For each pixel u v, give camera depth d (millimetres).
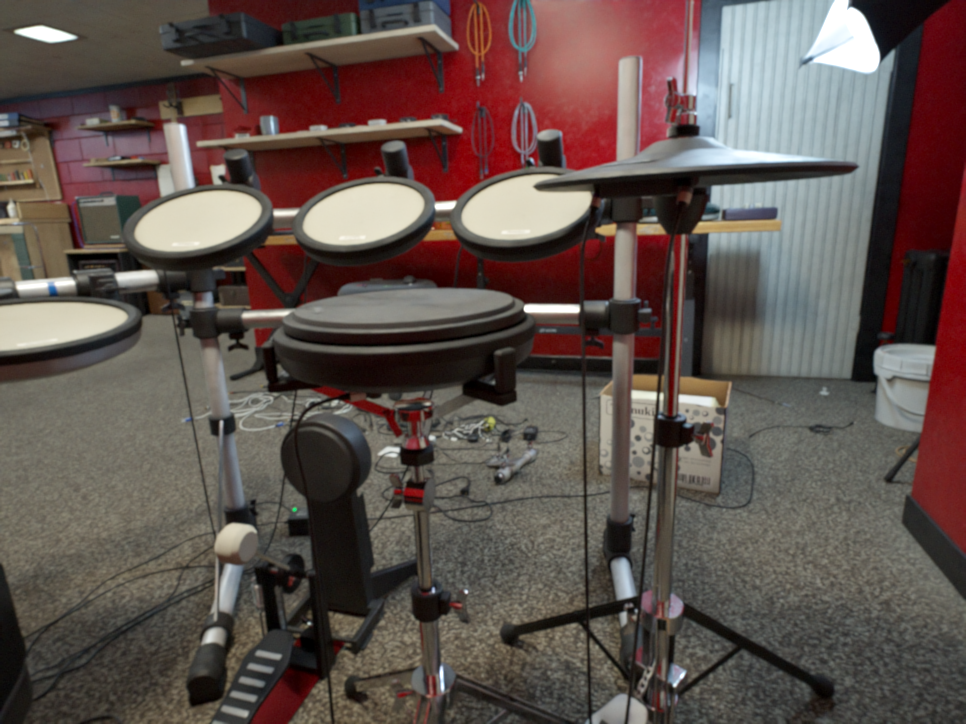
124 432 2147
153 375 2972
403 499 659
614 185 571
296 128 2828
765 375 2539
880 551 1231
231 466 1252
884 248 2242
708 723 837
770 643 985
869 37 1373
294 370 519
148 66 4552
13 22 3499
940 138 2119
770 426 1951
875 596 1092
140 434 2119
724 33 2227
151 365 3194
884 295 2282
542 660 968
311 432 978
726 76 2261
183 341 3839
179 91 4908
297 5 2673
